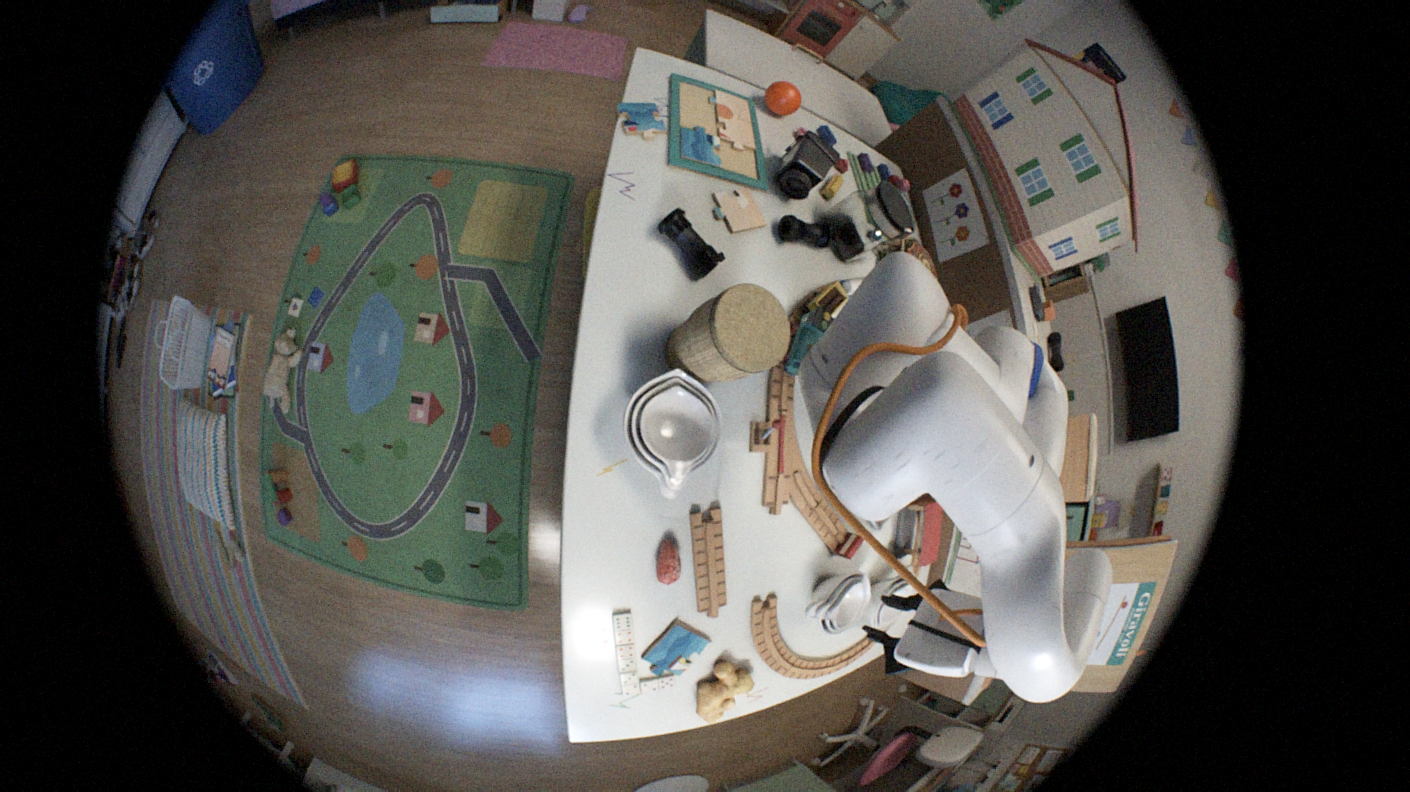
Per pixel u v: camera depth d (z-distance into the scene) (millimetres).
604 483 378
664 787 633
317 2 489
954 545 512
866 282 284
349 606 551
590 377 398
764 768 791
